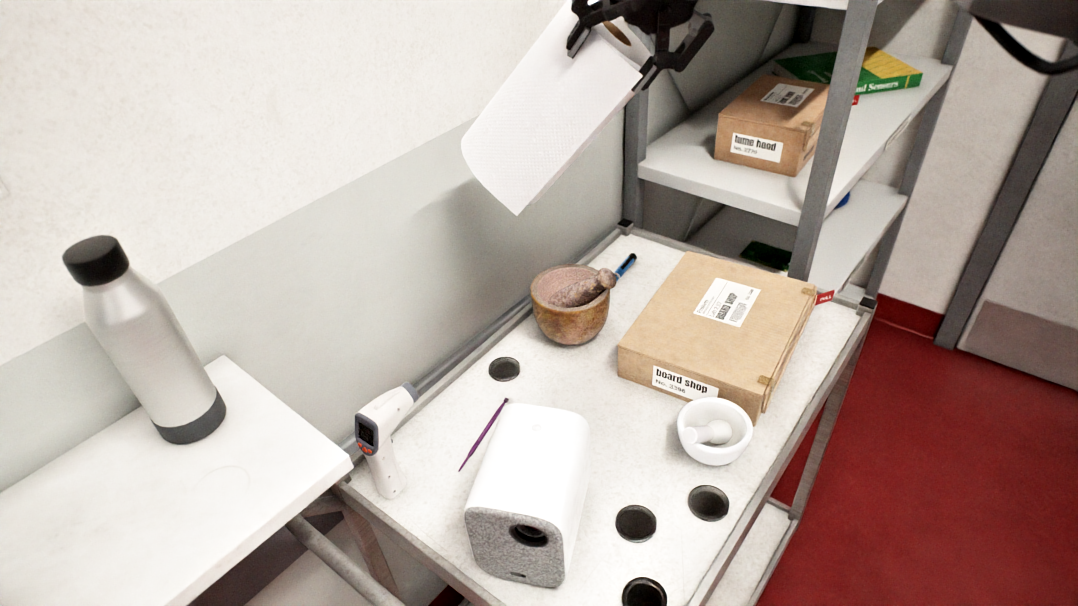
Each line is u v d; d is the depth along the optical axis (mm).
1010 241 1824
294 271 857
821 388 964
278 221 810
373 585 754
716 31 1494
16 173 585
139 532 625
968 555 1572
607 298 1045
